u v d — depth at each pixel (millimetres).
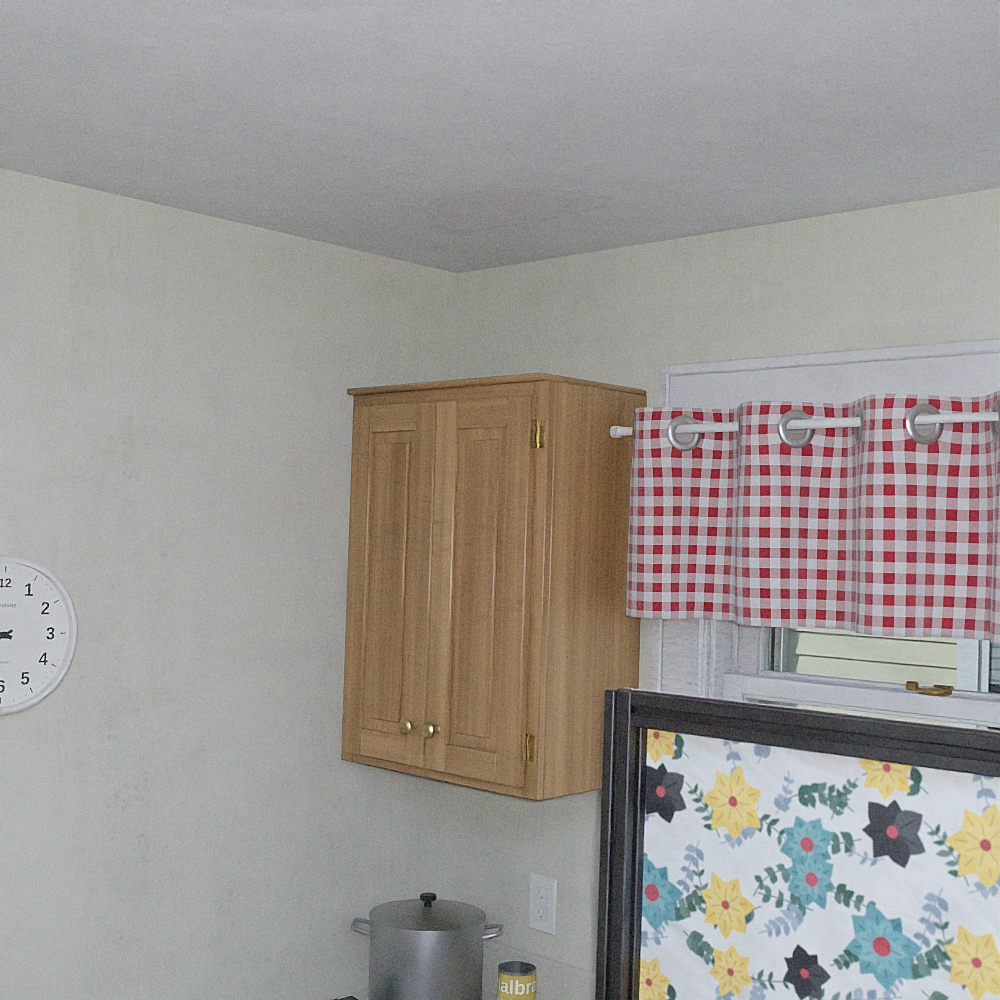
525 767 2395
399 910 2686
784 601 2240
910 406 2096
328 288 2721
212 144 2045
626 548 2560
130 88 1792
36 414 2260
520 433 2412
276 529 2627
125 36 1601
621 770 1628
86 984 2326
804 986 1495
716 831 1581
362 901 2788
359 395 2754
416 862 2900
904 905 1422
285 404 2643
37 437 2261
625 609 2558
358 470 2713
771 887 1529
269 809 2614
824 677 2433
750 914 1545
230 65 1693
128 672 2388
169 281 2449
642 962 1642
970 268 2169
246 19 1539
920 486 2092
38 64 1706
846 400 2303
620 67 1659
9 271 2223
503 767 2404
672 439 2407
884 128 1861
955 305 2184
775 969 1520
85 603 2327
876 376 2266
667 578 2397
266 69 1705
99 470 2346
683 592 2409
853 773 1468
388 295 2840
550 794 2401
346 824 2757
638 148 1999
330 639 2726
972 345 2145
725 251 2500
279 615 2632
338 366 2741
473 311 2949
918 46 1553
